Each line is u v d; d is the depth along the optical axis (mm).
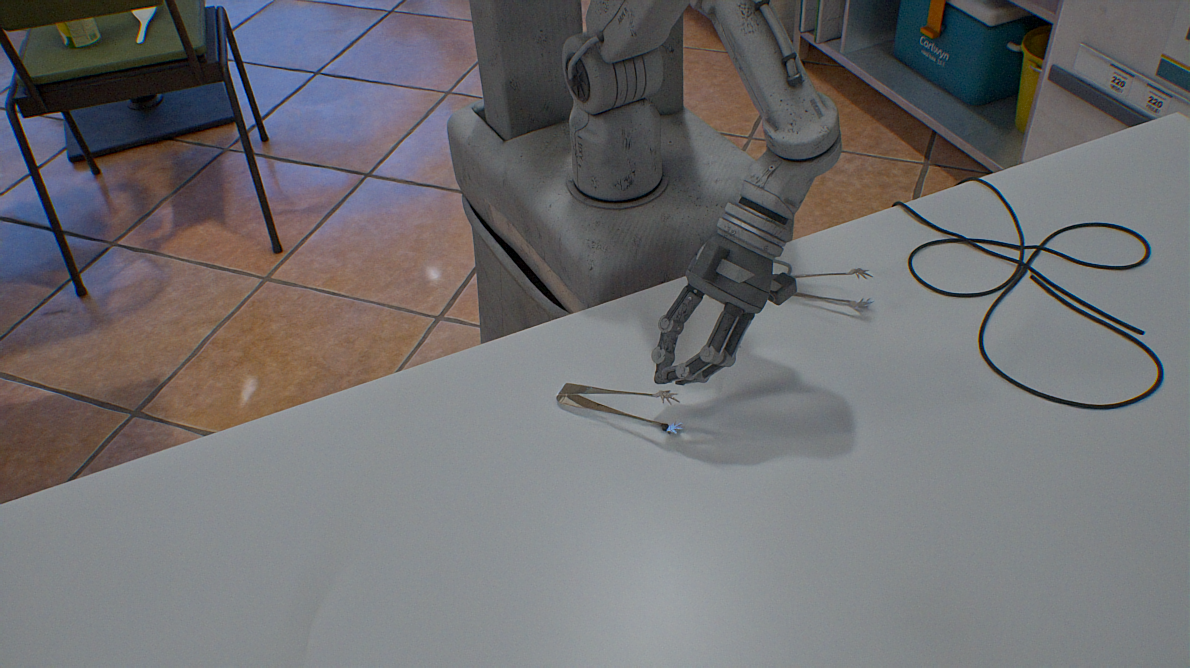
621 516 836
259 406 2026
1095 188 1141
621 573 794
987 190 1149
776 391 932
